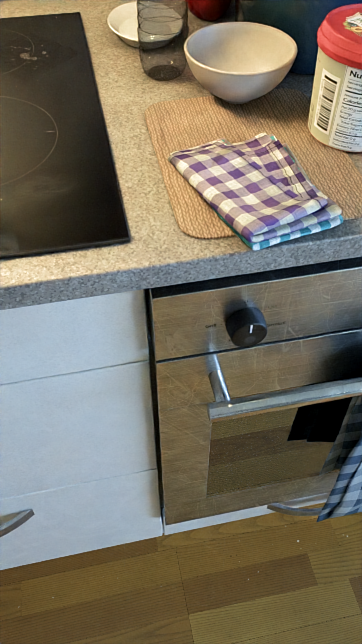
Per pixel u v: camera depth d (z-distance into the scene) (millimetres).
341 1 669
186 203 576
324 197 552
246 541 1252
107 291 535
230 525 1275
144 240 544
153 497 960
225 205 538
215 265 538
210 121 674
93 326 605
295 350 677
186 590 1188
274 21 708
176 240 544
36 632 1140
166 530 1083
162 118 678
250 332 593
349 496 859
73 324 596
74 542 1034
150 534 1082
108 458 827
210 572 1211
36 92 709
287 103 700
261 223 514
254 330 594
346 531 1267
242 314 593
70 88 716
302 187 566
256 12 719
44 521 942
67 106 688
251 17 731
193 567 1217
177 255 531
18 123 664
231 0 902
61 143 638
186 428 763
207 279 551
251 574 1209
